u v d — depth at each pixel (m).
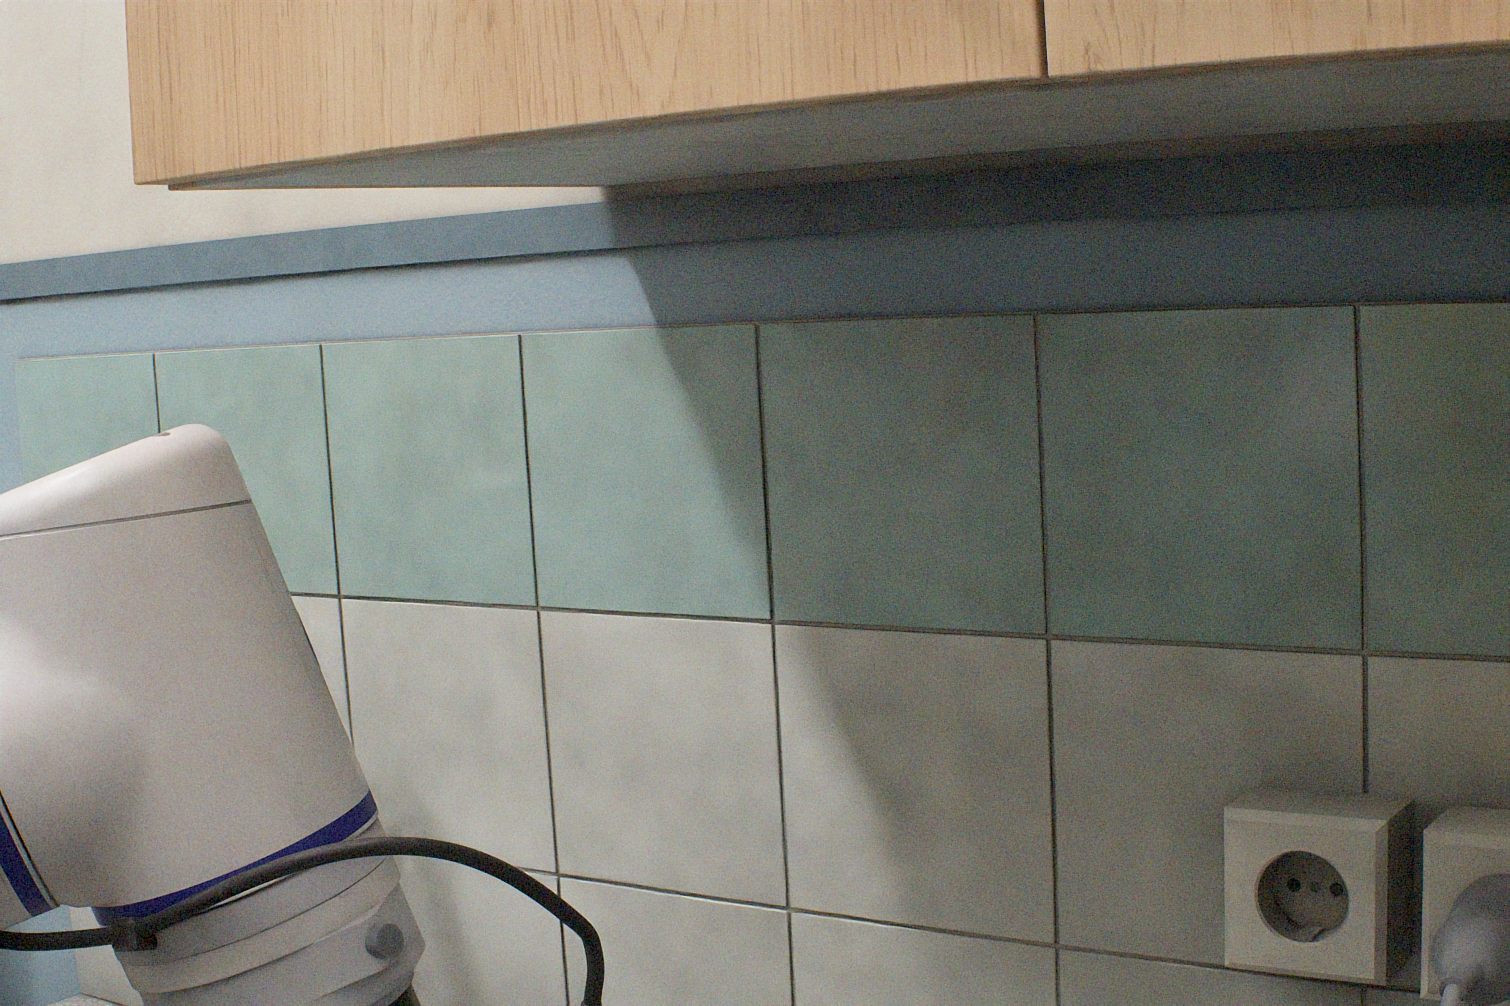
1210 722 0.905
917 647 0.985
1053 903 0.961
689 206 1.027
